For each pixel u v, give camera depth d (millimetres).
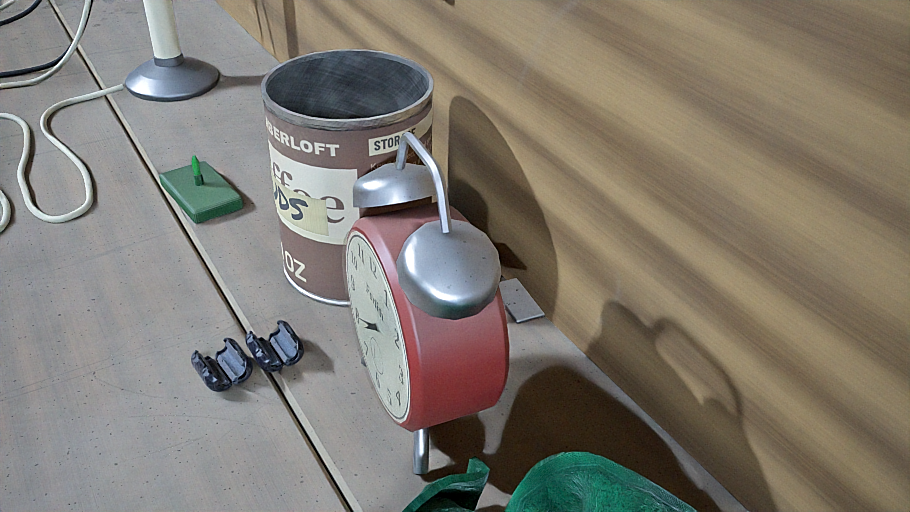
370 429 453
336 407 465
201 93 784
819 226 325
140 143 706
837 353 335
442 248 354
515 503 368
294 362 486
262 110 762
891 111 284
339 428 453
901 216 293
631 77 393
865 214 305
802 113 316
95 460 431
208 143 709
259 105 770
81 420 453
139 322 520
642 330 445
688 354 417
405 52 592
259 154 696
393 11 589
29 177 657
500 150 518
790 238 339
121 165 675
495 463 436
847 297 323
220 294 546
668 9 360
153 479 422
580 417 464
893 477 329
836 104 302
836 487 357
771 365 369
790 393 364
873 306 314
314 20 727
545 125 467
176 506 409
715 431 417
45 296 538
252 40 897
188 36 902
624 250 438
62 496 412
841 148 306
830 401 346
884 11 276
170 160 684
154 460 432
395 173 399
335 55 536
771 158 335
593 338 489
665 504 347
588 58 417
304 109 547
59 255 574
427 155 360
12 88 787
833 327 333
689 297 404
